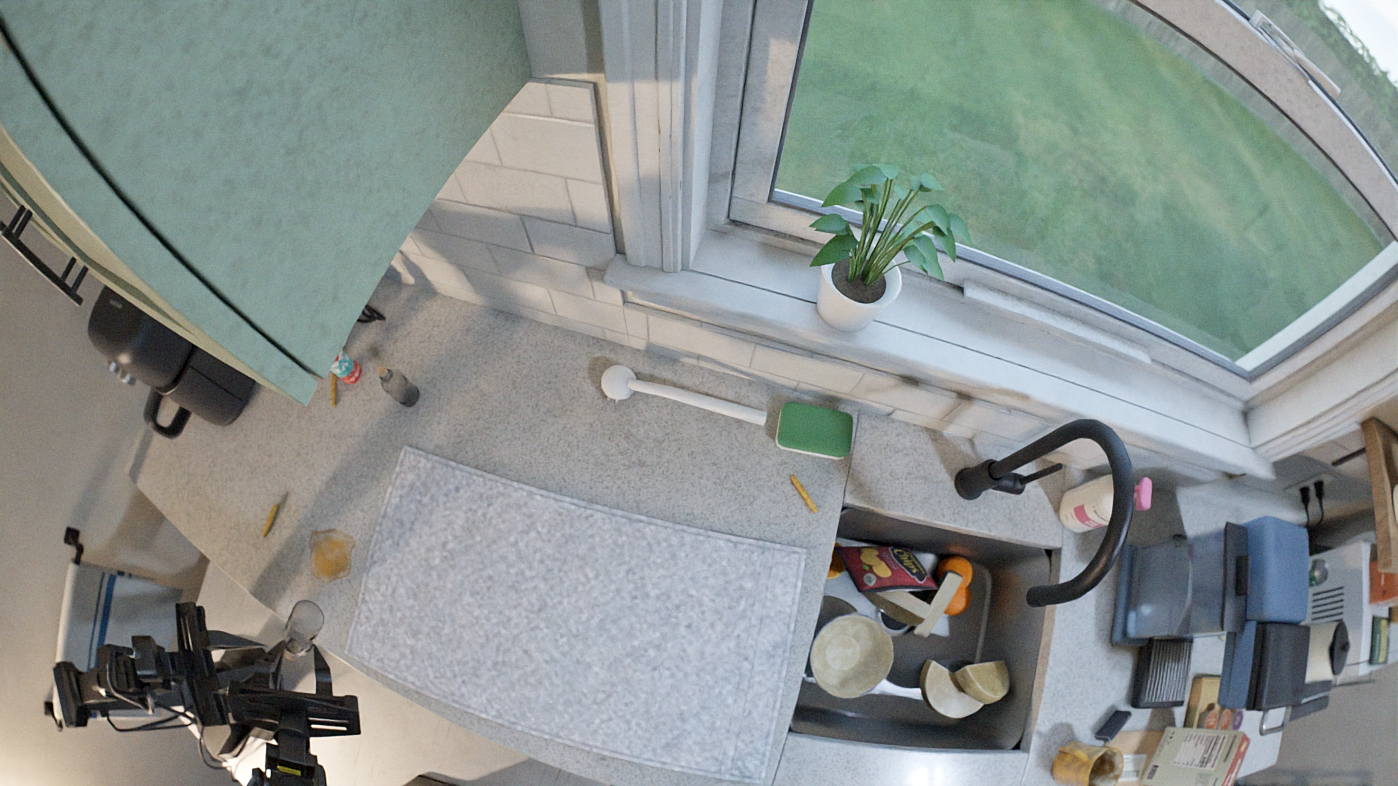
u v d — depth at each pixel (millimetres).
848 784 539
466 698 553
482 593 622
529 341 802
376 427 714
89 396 494
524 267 677
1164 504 740
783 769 548
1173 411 569
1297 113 220
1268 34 211
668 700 582
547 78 396
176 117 113
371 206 262
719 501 713
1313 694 535
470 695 555
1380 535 280
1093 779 483
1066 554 697
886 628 830
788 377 759
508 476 704
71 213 77
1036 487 747
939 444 772
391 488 671
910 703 767
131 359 426
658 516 698
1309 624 487
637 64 356
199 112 124
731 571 667
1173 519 726
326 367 258
